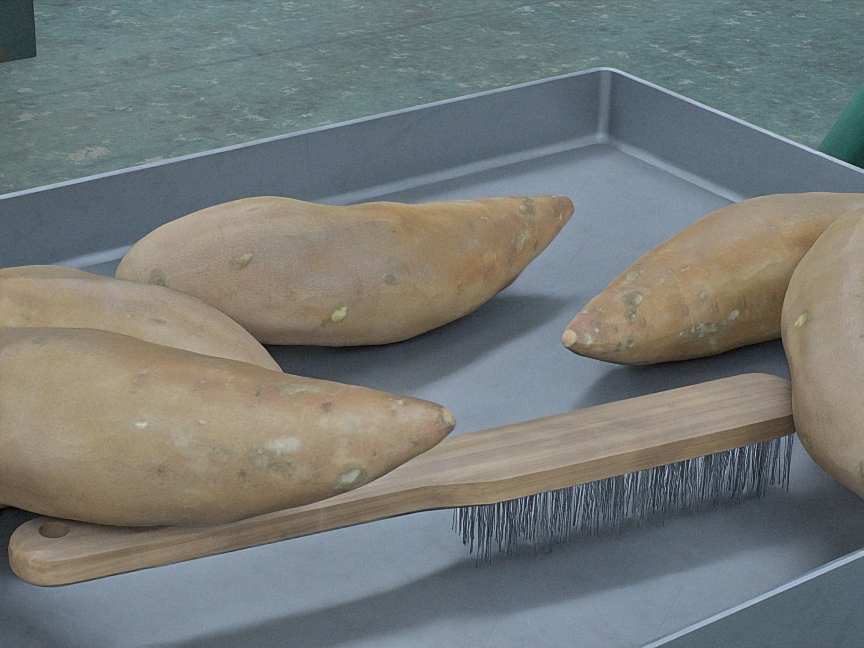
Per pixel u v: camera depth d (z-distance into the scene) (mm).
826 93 2046
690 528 627
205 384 508
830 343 595
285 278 691
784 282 724
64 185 786
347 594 587
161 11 2249
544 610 582
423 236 723
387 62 2099
